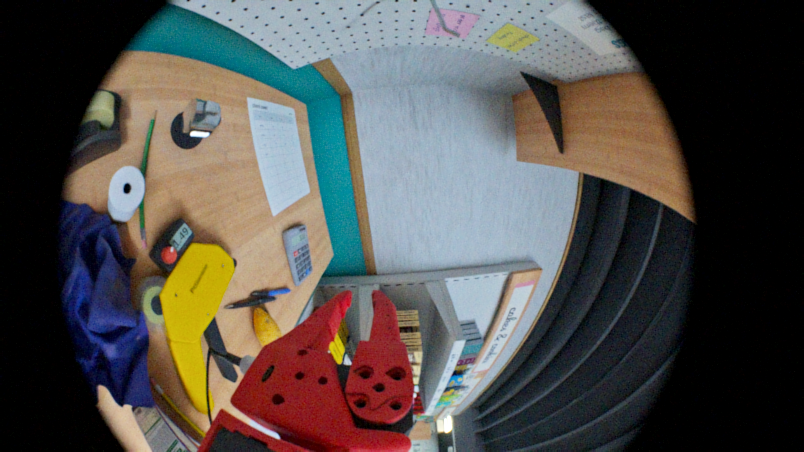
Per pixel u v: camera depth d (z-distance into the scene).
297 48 0.161
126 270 0.055
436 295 0.645
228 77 0.155
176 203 0.131
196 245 0.148
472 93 0.438
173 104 0.079
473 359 0.535
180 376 0.086
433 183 0.616
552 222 0.609
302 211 0.497
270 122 0.315
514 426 1.660
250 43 0.119
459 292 0.754
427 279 0.727
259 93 0.252
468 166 0.570
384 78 0.402
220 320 0.195
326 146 0.582
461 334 0.466
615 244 0.634
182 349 0.102
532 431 1.156
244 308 0.253
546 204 0.578
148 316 0.070
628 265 0.493
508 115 0.448
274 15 0.069
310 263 0.500
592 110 0.111
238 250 0.255
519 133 0.425
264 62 0.192
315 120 0.536
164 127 0.081
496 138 0.503
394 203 0.664
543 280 0.760
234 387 0.177
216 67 0.118
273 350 0.060
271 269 0.346
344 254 0.782
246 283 0.268
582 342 0.980
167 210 0.118
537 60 0.126
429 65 0.315
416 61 0.298
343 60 0.275
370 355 0.054
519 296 0.703
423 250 0.742
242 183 0.261
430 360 0.912
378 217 0.694
